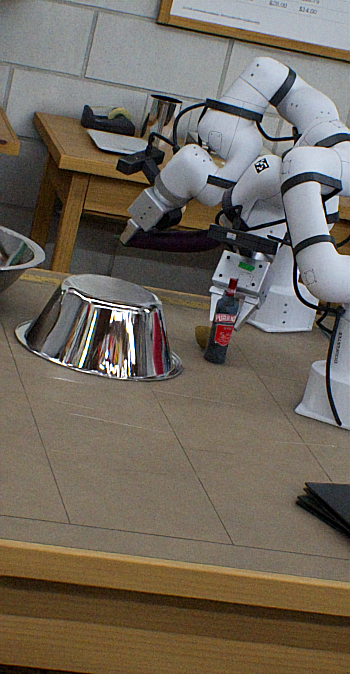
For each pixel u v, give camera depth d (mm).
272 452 2868
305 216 3005
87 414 2843
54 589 2404
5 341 3103
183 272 5460
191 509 2561
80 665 2448
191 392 3066
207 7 5203
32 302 3363
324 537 2573
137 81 5246
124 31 5191
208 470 2726
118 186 4819
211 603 2457
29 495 2476
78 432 2756
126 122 5155
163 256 5432
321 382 3072
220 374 3200
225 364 3264
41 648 2428
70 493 2516
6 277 3173
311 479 2790
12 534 2339
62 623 2423
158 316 3118
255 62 3410
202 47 5251
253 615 2476
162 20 5180
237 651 2489
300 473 2805
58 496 2496
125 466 2664
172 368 3163
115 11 5171
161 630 2455
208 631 2470
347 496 2679
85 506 2484
